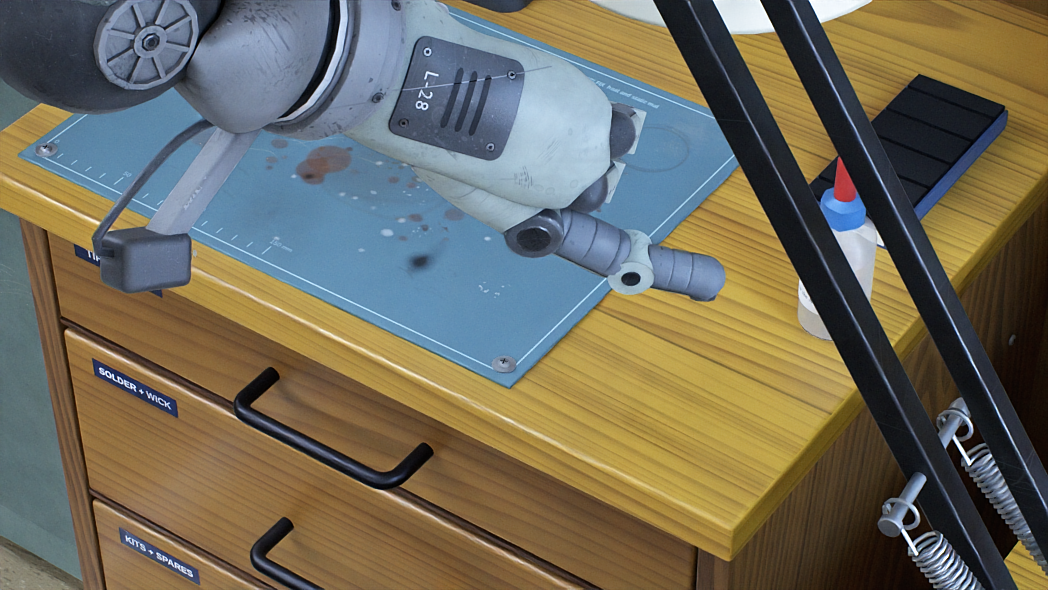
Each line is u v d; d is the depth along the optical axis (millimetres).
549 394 1186
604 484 1155
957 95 1340
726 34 681
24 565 2112
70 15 711
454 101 816
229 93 751
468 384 1191
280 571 1345
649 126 1343
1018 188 1304
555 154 835
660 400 1182
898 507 719
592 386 1190
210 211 1288
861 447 1269
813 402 1181
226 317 1263
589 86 842
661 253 891
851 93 670
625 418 1173
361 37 779
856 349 714
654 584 1212
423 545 1312
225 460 1380
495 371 1195
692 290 895
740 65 683
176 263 804
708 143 1331
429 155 827
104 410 1427
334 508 1342
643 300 1237
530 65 830
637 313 1230
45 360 1435
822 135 1340
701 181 1306
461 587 1312
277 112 772
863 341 711
